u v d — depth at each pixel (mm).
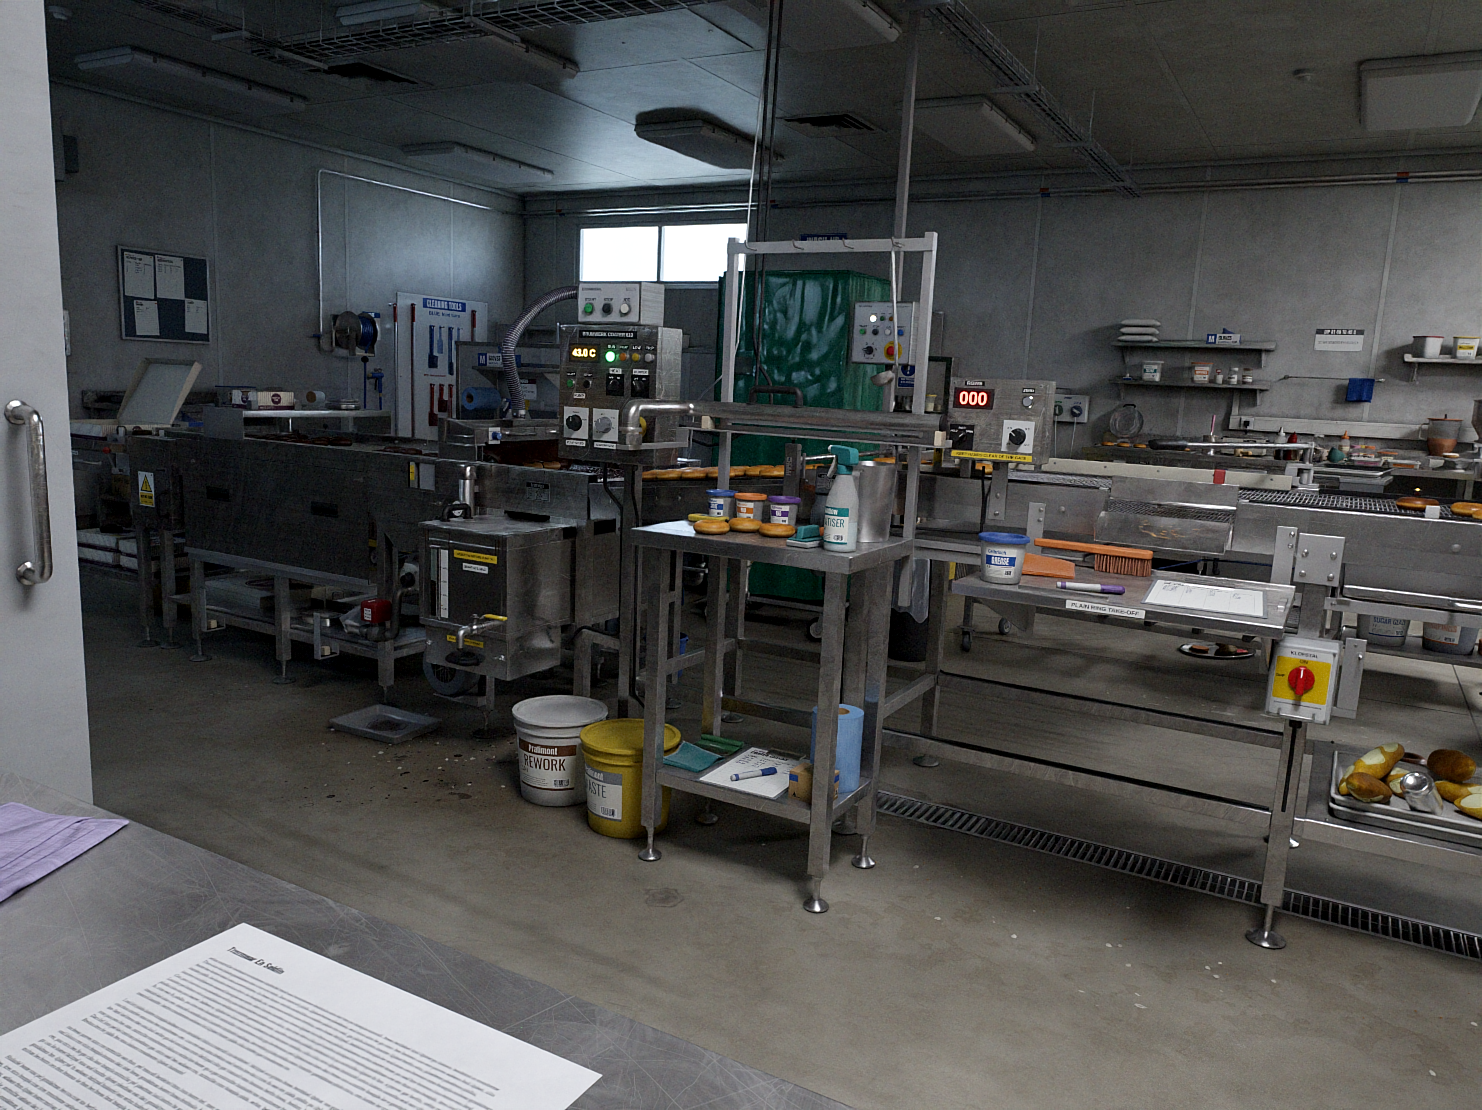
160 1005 623
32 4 1513
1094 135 7228
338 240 9032
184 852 818
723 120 7305
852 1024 2138
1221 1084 2005
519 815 3066
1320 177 7398
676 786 2748
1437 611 2293
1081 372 8458
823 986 2268
